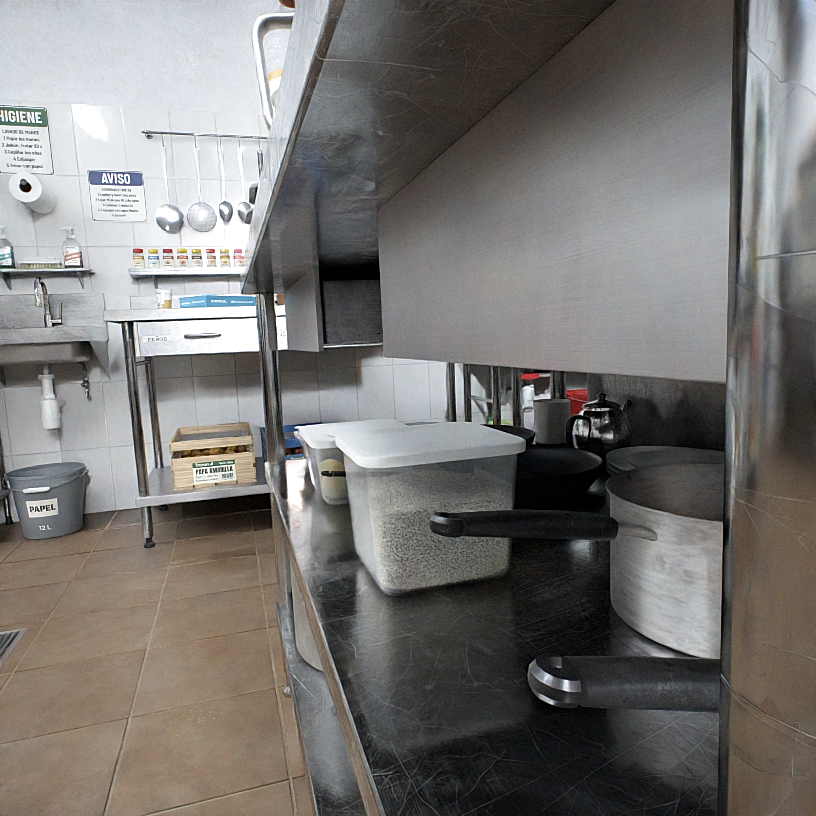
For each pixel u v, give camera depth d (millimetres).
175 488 2392
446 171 332
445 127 295
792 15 69
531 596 577
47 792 1059
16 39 2582
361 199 440
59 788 1068
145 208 2789
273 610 1737
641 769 345
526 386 3192
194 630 1638
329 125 285
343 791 759
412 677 449
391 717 403
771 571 78
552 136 227
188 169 2828
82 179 2707
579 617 530
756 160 76
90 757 1145
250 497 3028
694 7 157
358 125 287
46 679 1425
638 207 184
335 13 188
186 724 1233
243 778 1071
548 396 3622
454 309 337
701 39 156
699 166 160
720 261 156
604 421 1136
